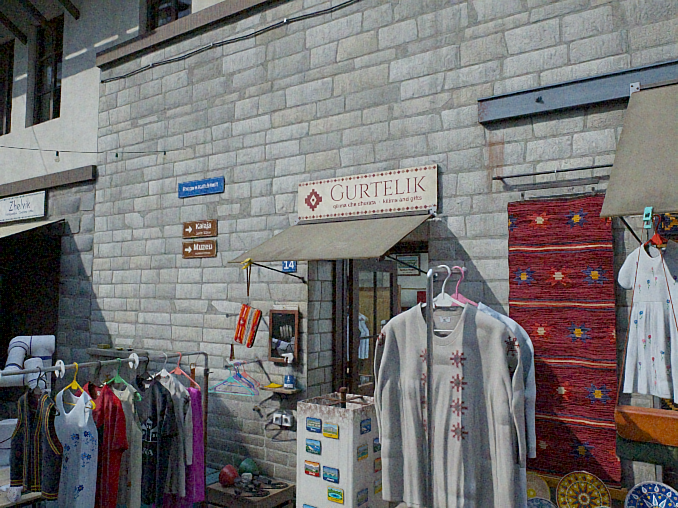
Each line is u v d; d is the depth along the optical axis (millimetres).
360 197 3819
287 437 4086
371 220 3655
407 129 3672
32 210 6280
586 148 3037
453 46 3519
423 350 1868
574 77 3094
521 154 3236
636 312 2311
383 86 3798
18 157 6622
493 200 3314
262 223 4349
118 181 5455
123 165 5423
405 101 3694
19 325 6520
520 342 1832
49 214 6135
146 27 5497
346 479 2067
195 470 3353
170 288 4921
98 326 5499
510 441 1691
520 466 1695
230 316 4067
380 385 1928
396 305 5127
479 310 1791
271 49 4406
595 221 2945
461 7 3505
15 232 5657
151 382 3236
